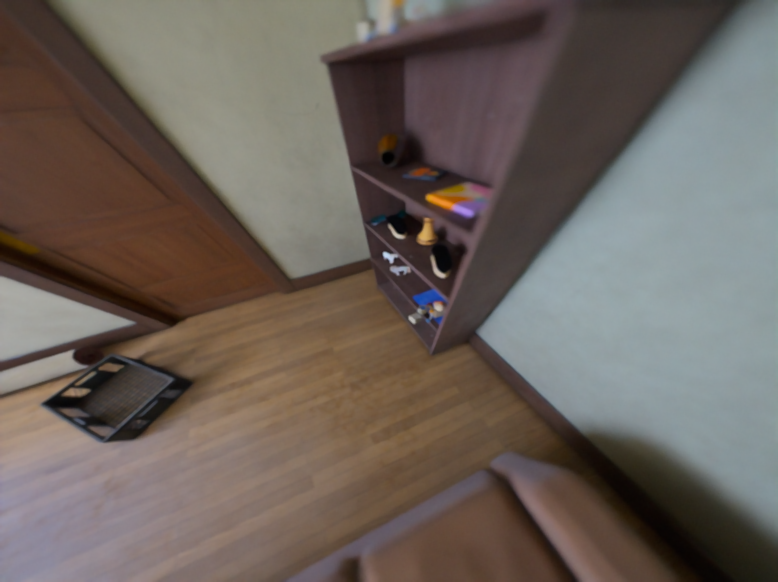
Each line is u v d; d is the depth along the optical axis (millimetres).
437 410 1172
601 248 532
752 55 280
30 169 844
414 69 712
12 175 839
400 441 1084
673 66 302
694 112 335
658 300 487
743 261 364
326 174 1220
